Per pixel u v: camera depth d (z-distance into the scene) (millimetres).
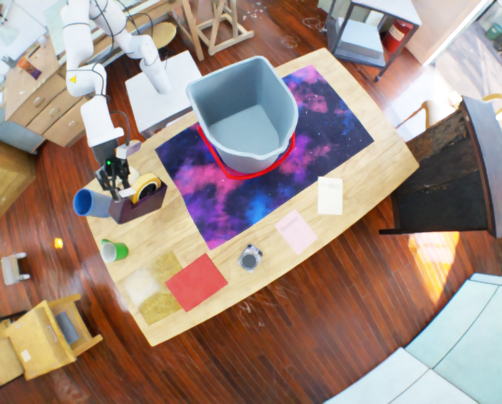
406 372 1063
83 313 1441
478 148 604
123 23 509
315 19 1922
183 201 834
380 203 1565
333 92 908
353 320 1415
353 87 915
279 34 1873
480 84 1808
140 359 1378
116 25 490
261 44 1848
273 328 1425
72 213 1595
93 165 1666
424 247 1492
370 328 1397
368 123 880
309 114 887
